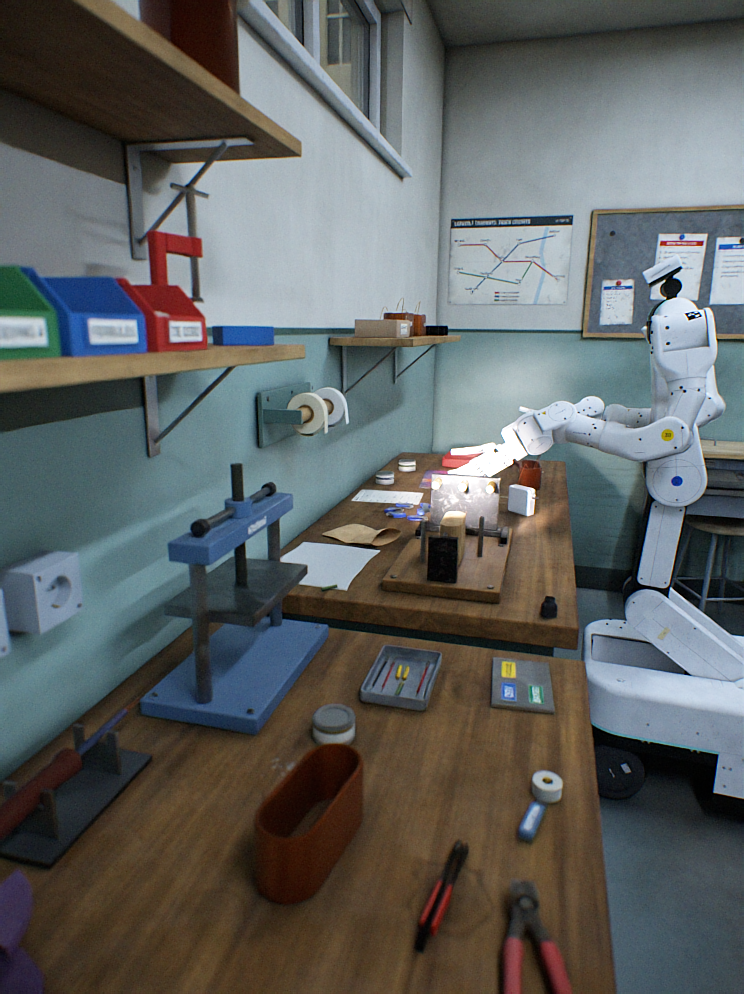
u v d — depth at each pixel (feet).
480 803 2.498
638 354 10.696
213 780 2.608
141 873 2.166
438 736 2.903
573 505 11.526
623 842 5.982
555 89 10.137
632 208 10.181
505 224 10.749
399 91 7.995
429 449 11.663
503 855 2.254
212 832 2.342
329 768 2.467
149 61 2.105
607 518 11.427
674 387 5.319
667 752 6.181
